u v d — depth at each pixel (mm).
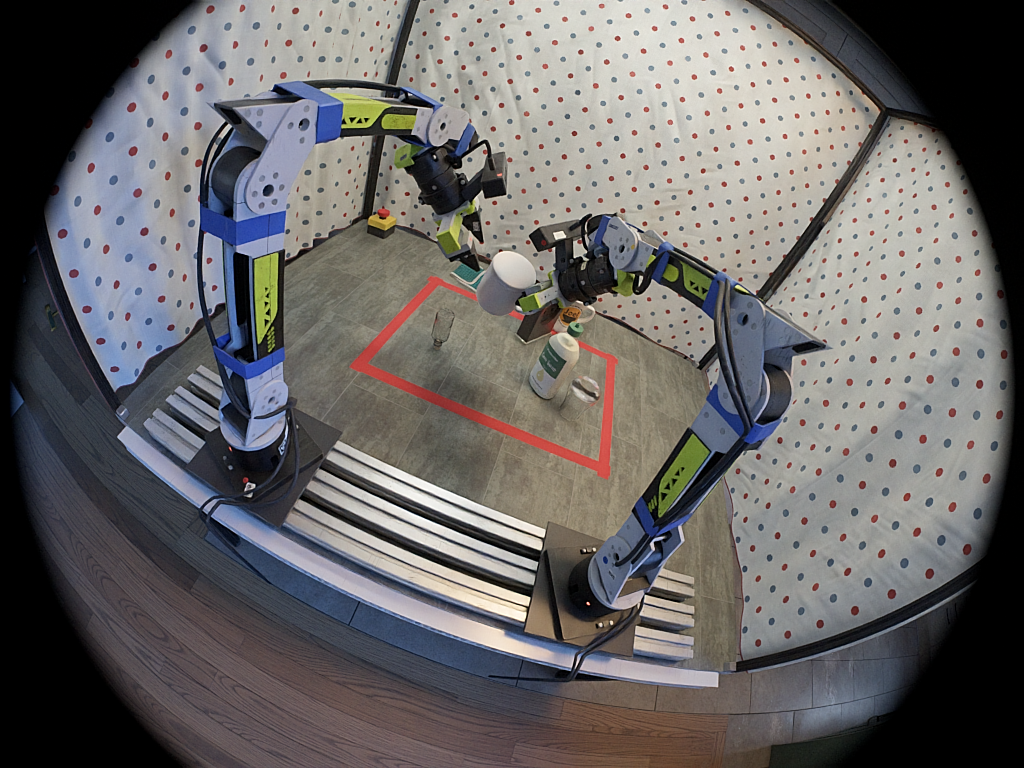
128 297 418
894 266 502
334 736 718
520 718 931
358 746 722
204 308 299
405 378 735
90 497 778
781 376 283
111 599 630
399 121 319
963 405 300
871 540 405
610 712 1008
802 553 547
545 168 928
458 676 979
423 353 799
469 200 496
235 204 226
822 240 757
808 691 1174
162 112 299
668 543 416
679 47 610
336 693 815
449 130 399
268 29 370
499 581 525
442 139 401
